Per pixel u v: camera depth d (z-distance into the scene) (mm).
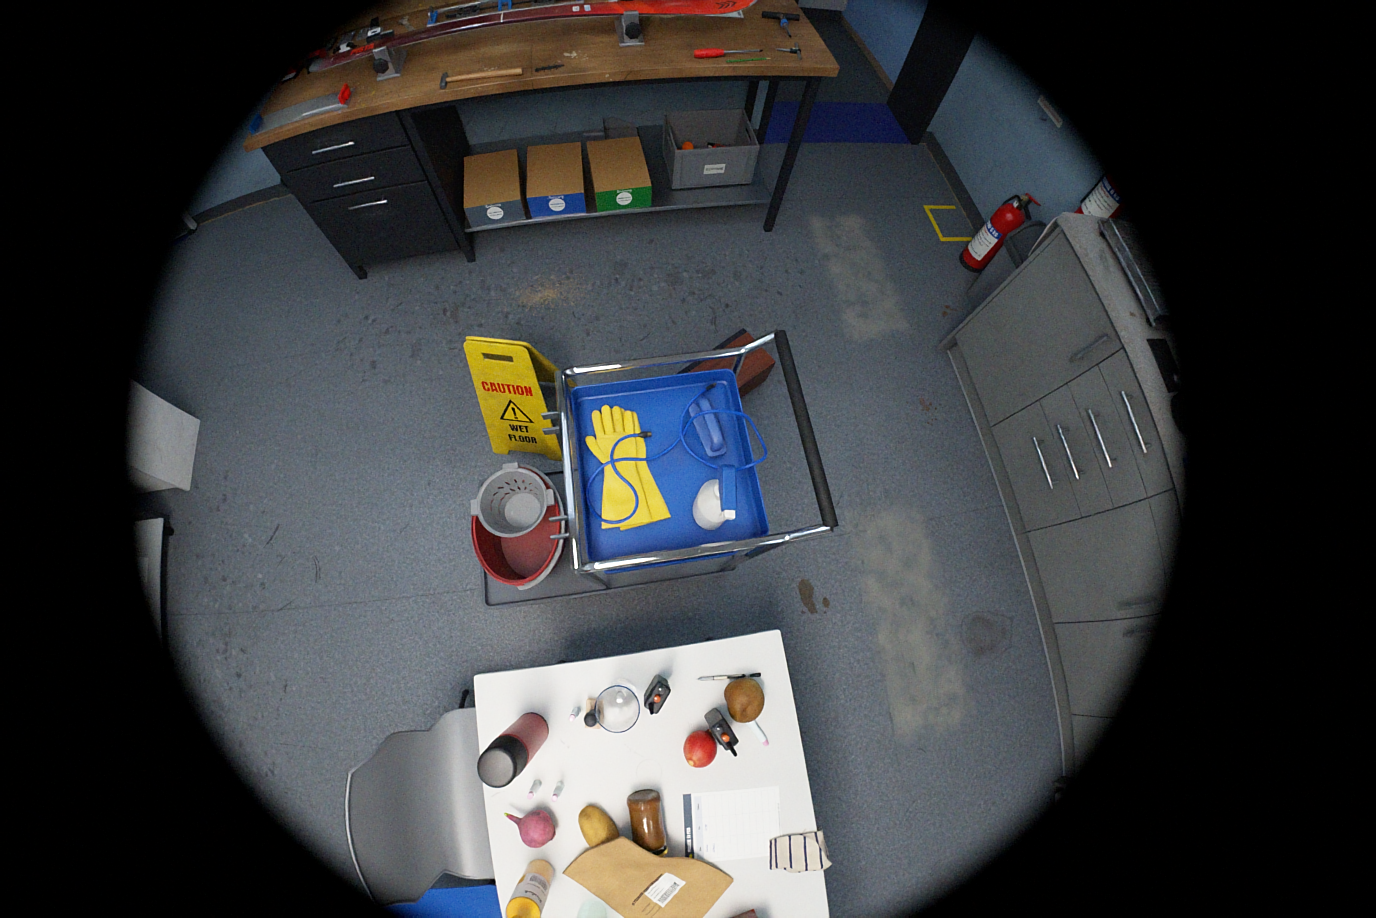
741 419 1067
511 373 1499
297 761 1504
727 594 1770
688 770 938
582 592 1618
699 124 2162
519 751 744
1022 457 1711
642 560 884
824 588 1787
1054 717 1624
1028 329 1595
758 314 2187
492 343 1402
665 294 2209
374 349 2073
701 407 1031
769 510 1882
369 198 1754
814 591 1782
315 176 1594
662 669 1005
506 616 1720
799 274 2273
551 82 1438
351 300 2160
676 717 973
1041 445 1610
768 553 1825
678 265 2267
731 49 1499
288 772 1486
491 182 2033
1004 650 1716
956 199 2512
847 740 1607
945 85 2254
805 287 2248
